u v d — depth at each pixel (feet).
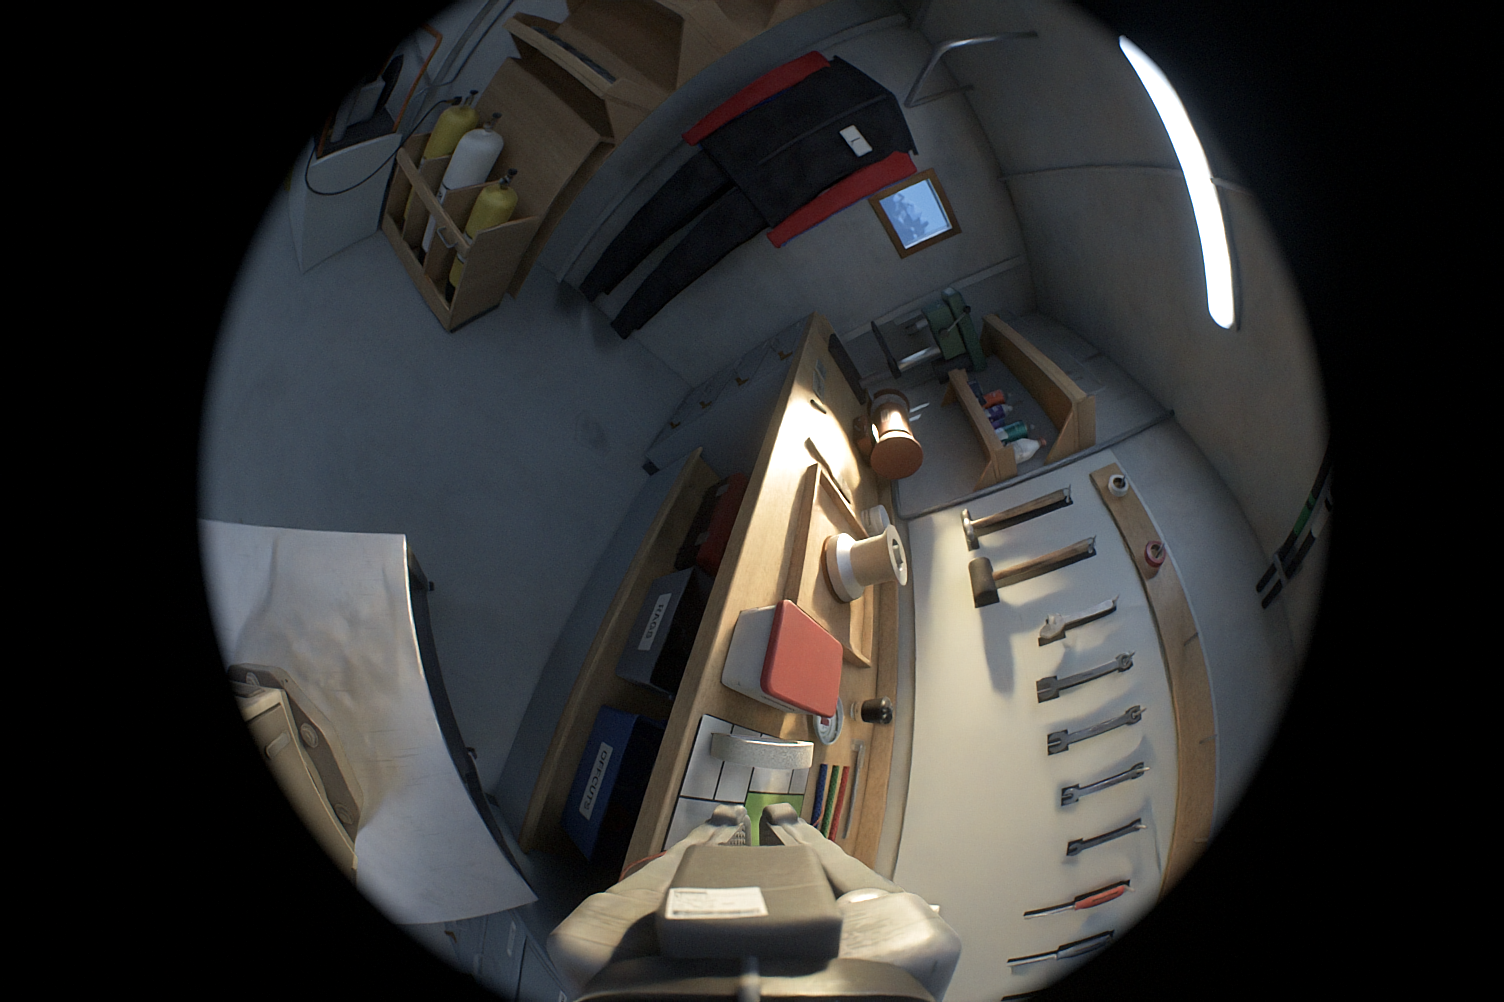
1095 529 1.791
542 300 3.932
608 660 2.495
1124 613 1.256
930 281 4.252
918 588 2.676
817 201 2.584
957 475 3.302
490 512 2.807
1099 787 0.627
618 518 4.235
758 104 2.052
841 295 4.698
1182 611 0.832
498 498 2.928
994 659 1.819
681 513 3.838
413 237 1.712
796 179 2.438
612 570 3.295
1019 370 3.280
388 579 0.665
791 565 1.813
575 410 4.110
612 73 1.336
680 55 1.088
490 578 2.601
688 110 2.312
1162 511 1.358
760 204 2.702
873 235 3.798
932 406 4.384
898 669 2.324
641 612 2.899
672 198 2.747
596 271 3.485
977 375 4.161
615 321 3.995
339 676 0.314
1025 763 1.147
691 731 0.969
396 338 1.946
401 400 2.037
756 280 4.582
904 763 1.717
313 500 0.974
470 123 1.020
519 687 2.407
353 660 0.405
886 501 3.667
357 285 1.278
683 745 0.920
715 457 4.389
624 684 2.516
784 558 1.809
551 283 4.117
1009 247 3.401
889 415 3.554
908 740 1.838
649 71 1.383
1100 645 1.283
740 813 0.358
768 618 1.243
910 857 1.083
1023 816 0.877
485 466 2.871
